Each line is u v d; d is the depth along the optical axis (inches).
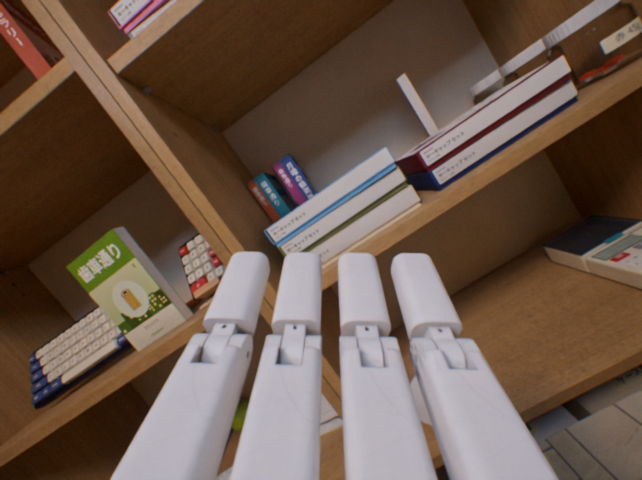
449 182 12.31
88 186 19.13
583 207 21.62
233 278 3.18
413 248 23.29
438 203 11.48
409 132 21.72
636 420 9.85
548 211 22.43
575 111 10.72
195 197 11.55
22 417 18.89
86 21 11.60
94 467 20.59
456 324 2.68
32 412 19.45
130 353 18.79
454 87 21.07
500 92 13.09
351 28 19.89
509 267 22.40
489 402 1.98
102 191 20.95
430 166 12.16
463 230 22.90
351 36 20.69
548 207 22.38
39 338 22.28
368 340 2.57
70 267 15.37
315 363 2.30
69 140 14.18
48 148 13.79
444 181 12.23
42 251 23.84
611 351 12.80
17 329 21.42
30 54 12.57
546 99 11.54
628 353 12.33
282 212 18.34
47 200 17.65
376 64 20.96
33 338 21.95
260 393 2.05
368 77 21.13
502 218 22.64
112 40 12.95
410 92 16.82
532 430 19.18
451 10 20.20
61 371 18.25
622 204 18.56
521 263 21.94
